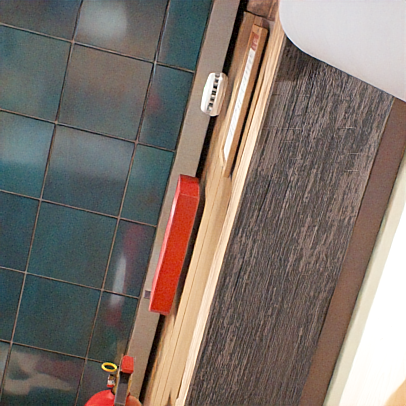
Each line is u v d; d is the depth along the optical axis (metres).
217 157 1.785
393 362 3.143
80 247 2.182
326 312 1.175
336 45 0.665
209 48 2.044
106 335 2.254
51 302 2.224
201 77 2.064
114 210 2.157
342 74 1.081
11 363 2.271
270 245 1.146
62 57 2.046
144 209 2.158
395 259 3.029
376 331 3.107
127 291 2.220
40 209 2.152
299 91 1.088
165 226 2.169
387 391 3.177
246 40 1.756
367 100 1.094
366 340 3.116
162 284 1.865
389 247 1.148
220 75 1.818
